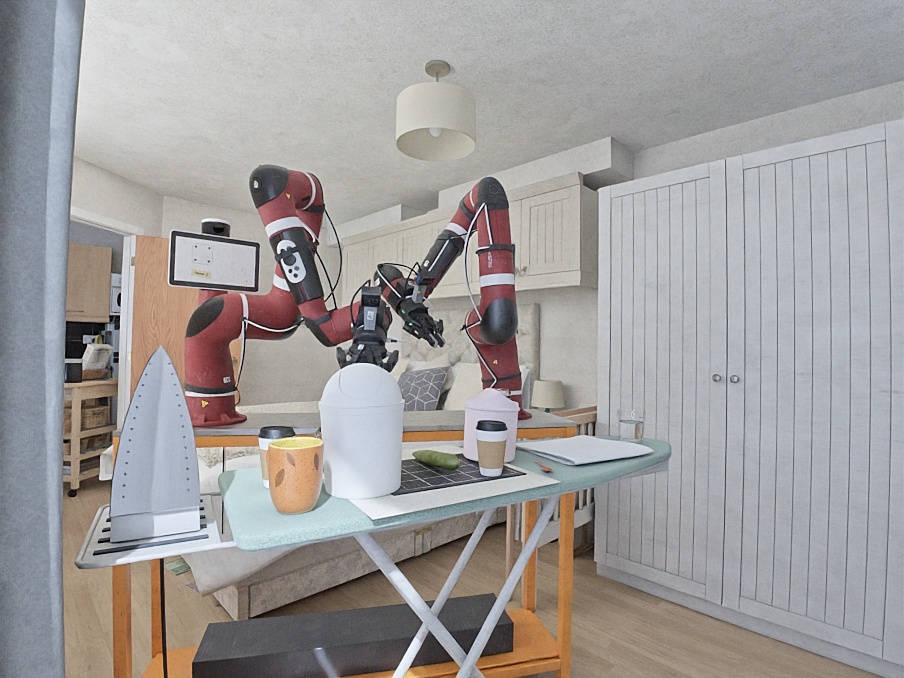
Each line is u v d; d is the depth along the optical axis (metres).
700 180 2.032
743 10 1.605
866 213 1.616
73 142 0.508
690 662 1.664
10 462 0.455
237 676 1.295
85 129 2.615
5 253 0.453
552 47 1.865
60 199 0.495
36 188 0.474
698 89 2.131
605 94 2.207
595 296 3.022
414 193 3.737
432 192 3.705
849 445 1.634
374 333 1.016
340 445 0.783
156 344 3.574
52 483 0.489
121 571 1.177
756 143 2.379
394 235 3.885
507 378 1.553
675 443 2.076
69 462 3.460
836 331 1.673
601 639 1.810
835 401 1.668
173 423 0.690
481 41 1.839
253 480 0.877
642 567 2.153
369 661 1.390
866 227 1.616
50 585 0.484
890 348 1.560
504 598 0.956
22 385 0.465
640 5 1.609
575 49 1.873
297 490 0.694
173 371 0.698
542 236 2.836
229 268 1.398
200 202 4.030
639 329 2.213
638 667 1.641
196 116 2.478
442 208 3.639
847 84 2.020
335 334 1.157
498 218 1.382
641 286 2.212
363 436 0.779
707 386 1.989
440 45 1.870
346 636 1.417
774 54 1.843
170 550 0.632
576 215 2.665
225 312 1.286
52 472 0.489
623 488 2.242
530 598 1.764
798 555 1.728
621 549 2.236
